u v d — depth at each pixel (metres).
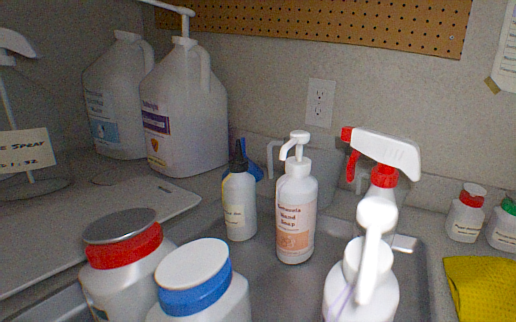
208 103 0.404
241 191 0.251
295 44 0.443
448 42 0.361
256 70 0.477
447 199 0.434
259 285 0.217
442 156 0.434
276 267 0.244
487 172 0.421
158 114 0.349
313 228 0.260
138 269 0.146
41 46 0.364
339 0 0.382
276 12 0.411
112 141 0.391
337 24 0.393
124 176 0.355
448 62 0.391
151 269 0.152
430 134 0.429
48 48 0.373
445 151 0.430
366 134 0.211
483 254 0.331
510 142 0.399
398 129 0.440
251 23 0.428
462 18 0.347
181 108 0.358
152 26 0.515
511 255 0.336
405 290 0.244
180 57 0.365
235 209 0.253
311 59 0.443
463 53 0.381
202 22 0.453
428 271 0.249
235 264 0.235
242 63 0.480
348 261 0.113
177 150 0.371
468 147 0.419
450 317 0.219
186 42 0.372
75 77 0.419
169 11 0.465
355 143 0.216
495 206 0.416
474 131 0.409
